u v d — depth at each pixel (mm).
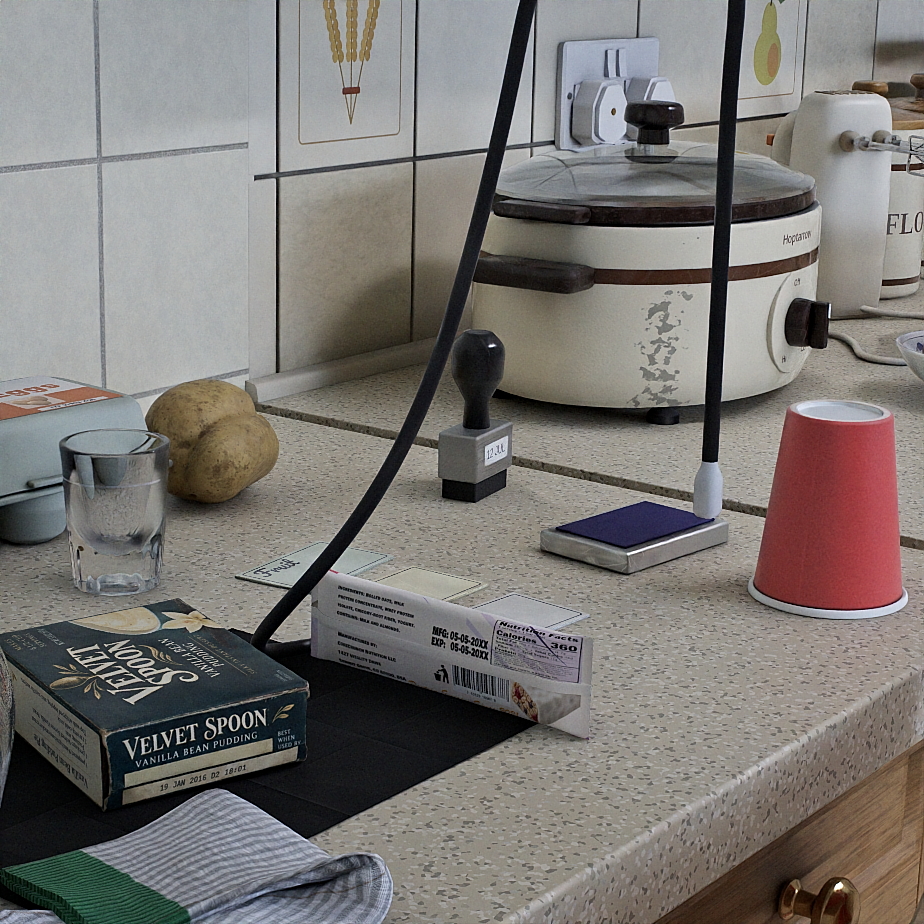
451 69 1553
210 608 996
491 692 863
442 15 1534
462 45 1559
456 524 1146
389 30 1487
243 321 1416
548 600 1020
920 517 1181
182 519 1143
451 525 1144
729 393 1396
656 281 1345
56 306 1276
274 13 1388
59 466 1078
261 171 1404
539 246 1354
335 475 1241
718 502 870
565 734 851
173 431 1153
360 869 671
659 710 880
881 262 1783
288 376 1450
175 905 669
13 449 1057
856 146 1716
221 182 1375
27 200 1243
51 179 1255
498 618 860
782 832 852
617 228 1336
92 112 1273
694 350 1366
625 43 1726
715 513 870
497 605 1006
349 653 908
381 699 882
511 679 855
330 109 1450
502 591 1032
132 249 1320
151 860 707
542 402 1445
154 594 1015
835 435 993
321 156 1451
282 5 1393
